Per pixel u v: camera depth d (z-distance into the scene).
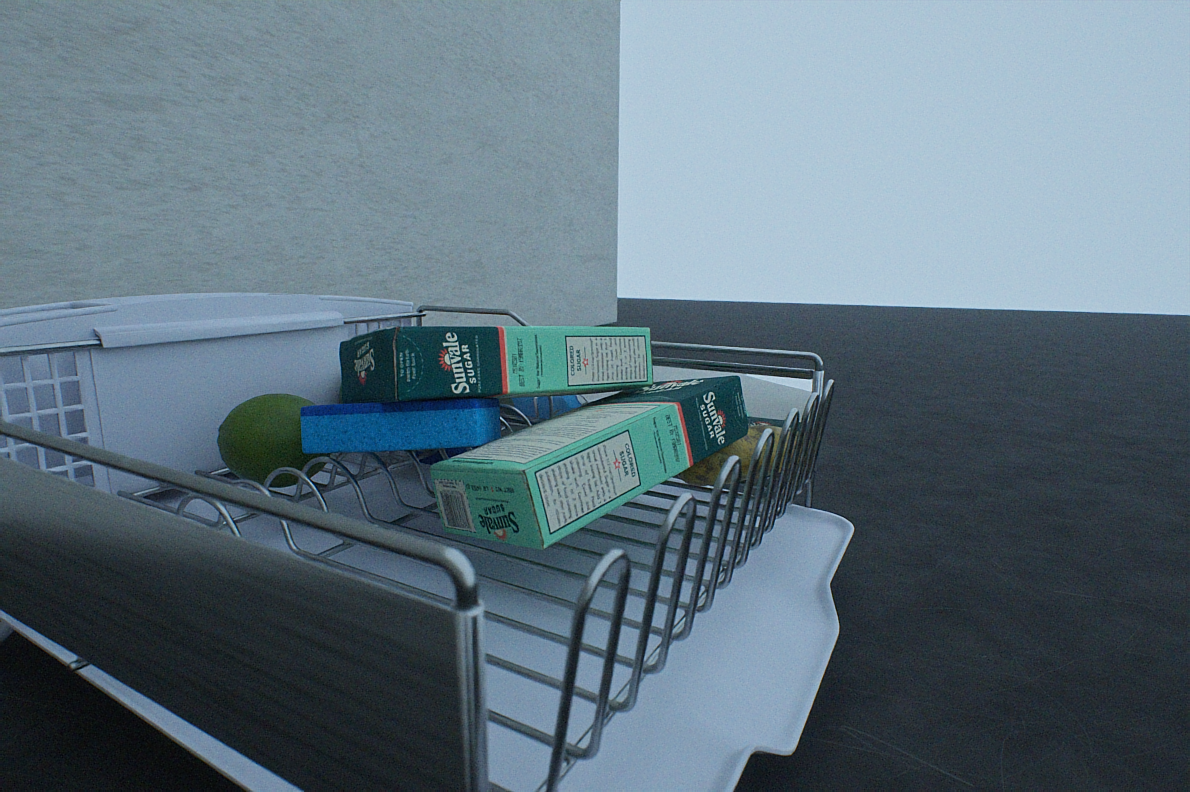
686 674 0.294
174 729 0.241
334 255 1.178
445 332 0.347
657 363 0.527
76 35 0.800
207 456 0.472
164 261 0.916
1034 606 0.425
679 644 0.316
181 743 0.235
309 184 1.117
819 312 2.945
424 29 1.326
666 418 0.359
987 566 0.481
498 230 1.617
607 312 2.220
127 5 0.846
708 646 0.316
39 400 0.430
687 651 0.311
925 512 0.584
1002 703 0.331
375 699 0.161
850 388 1.161
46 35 0.773
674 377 0.521
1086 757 0.295
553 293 1.885
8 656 0.366
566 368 0.392
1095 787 0.278
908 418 0.939
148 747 0.298
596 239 2.097
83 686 0.340
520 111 1.654
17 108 0.755
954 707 0.328
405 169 1.315
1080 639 0.388
